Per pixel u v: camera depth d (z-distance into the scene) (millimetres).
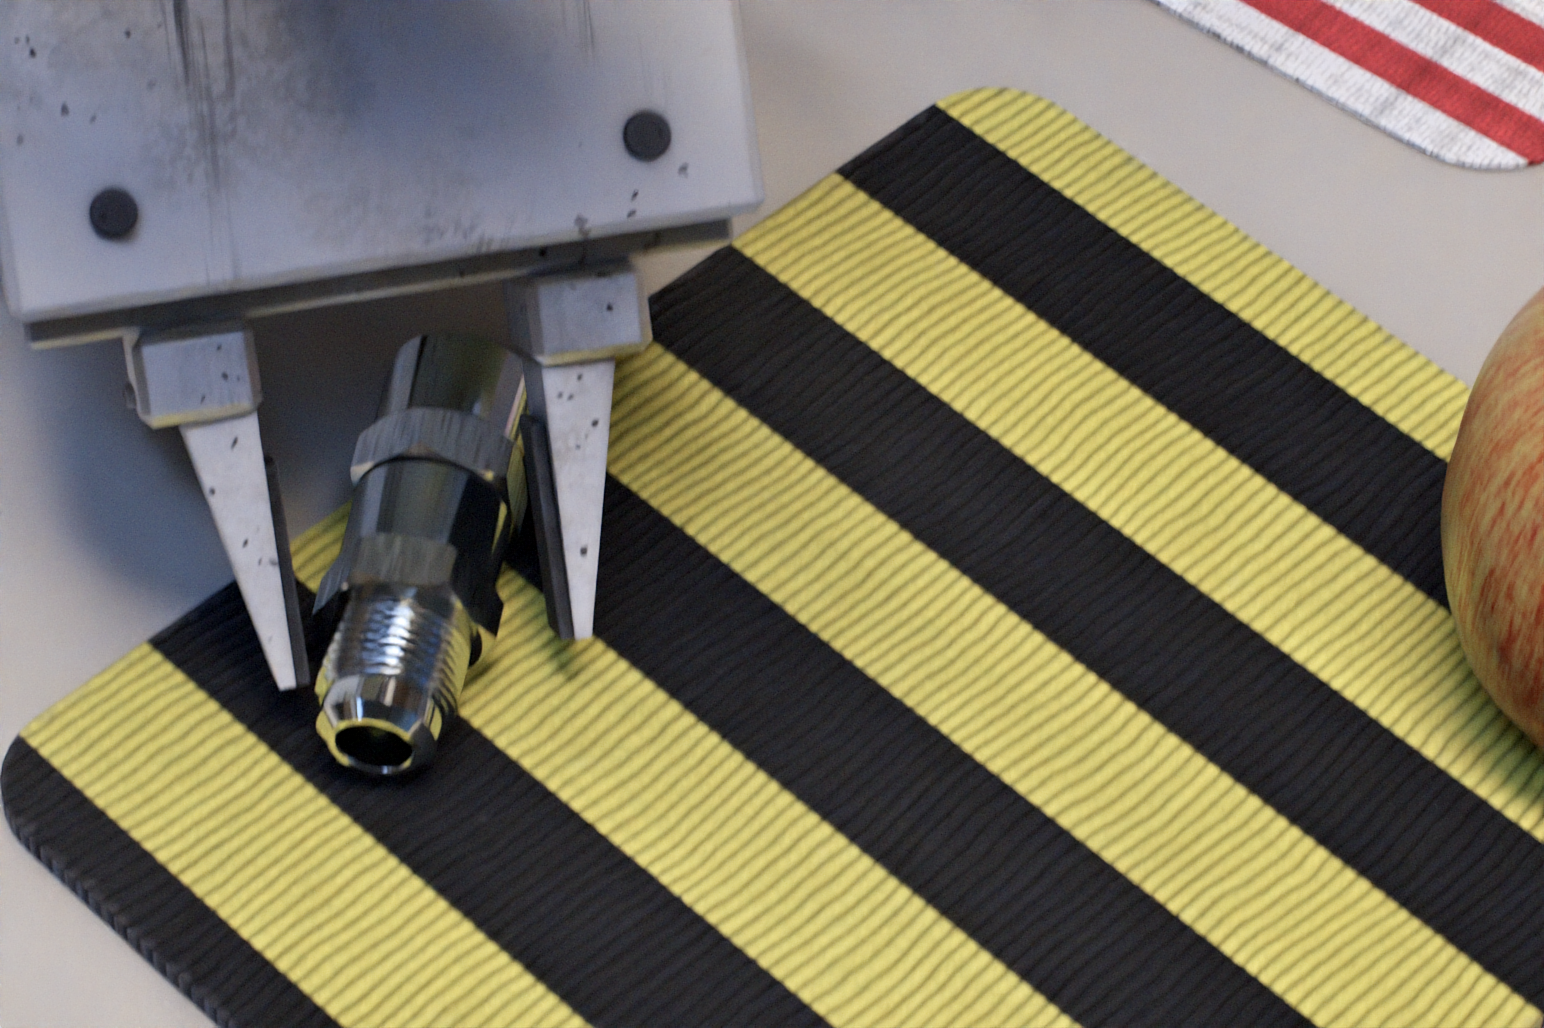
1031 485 598
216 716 560
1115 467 602
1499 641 545
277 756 556
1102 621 582
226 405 537
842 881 550
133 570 581
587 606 559
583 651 572
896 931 545
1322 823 562
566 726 563
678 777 559
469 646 555
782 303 619
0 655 569
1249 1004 541
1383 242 643
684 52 530
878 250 627
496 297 621
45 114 512
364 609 549
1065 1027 537
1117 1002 540
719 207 533
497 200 527
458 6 522
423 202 525
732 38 531
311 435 600
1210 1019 539
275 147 519
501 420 570
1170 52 668
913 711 569
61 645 571
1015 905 549
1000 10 671
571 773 558
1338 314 626
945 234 631
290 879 543
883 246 628
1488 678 555
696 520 589
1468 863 559
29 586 578
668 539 587
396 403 570
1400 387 617
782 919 545
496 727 562
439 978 535
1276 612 586
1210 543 593
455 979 535
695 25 530
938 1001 538
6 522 585
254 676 565
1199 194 647
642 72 529
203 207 518
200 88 516
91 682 562
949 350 615
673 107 530
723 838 553
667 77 530
